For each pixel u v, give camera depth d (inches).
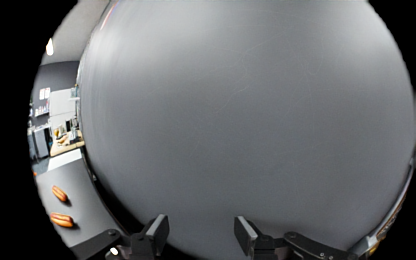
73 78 50.79
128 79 5.66
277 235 4.20
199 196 5.21
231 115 3.87
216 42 3.49
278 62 2.99
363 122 2.14
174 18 3.77
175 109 4.62
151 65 4.72
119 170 9.26
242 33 3.12
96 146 13.69
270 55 3.02
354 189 2.47
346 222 2.57
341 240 2.57
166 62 4.37
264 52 3.06
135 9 4.68
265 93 3.36
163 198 6.60
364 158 2.22
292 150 3.38
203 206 5.31
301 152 3.28
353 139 2.43
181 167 5.17
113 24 6.60
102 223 5.68
